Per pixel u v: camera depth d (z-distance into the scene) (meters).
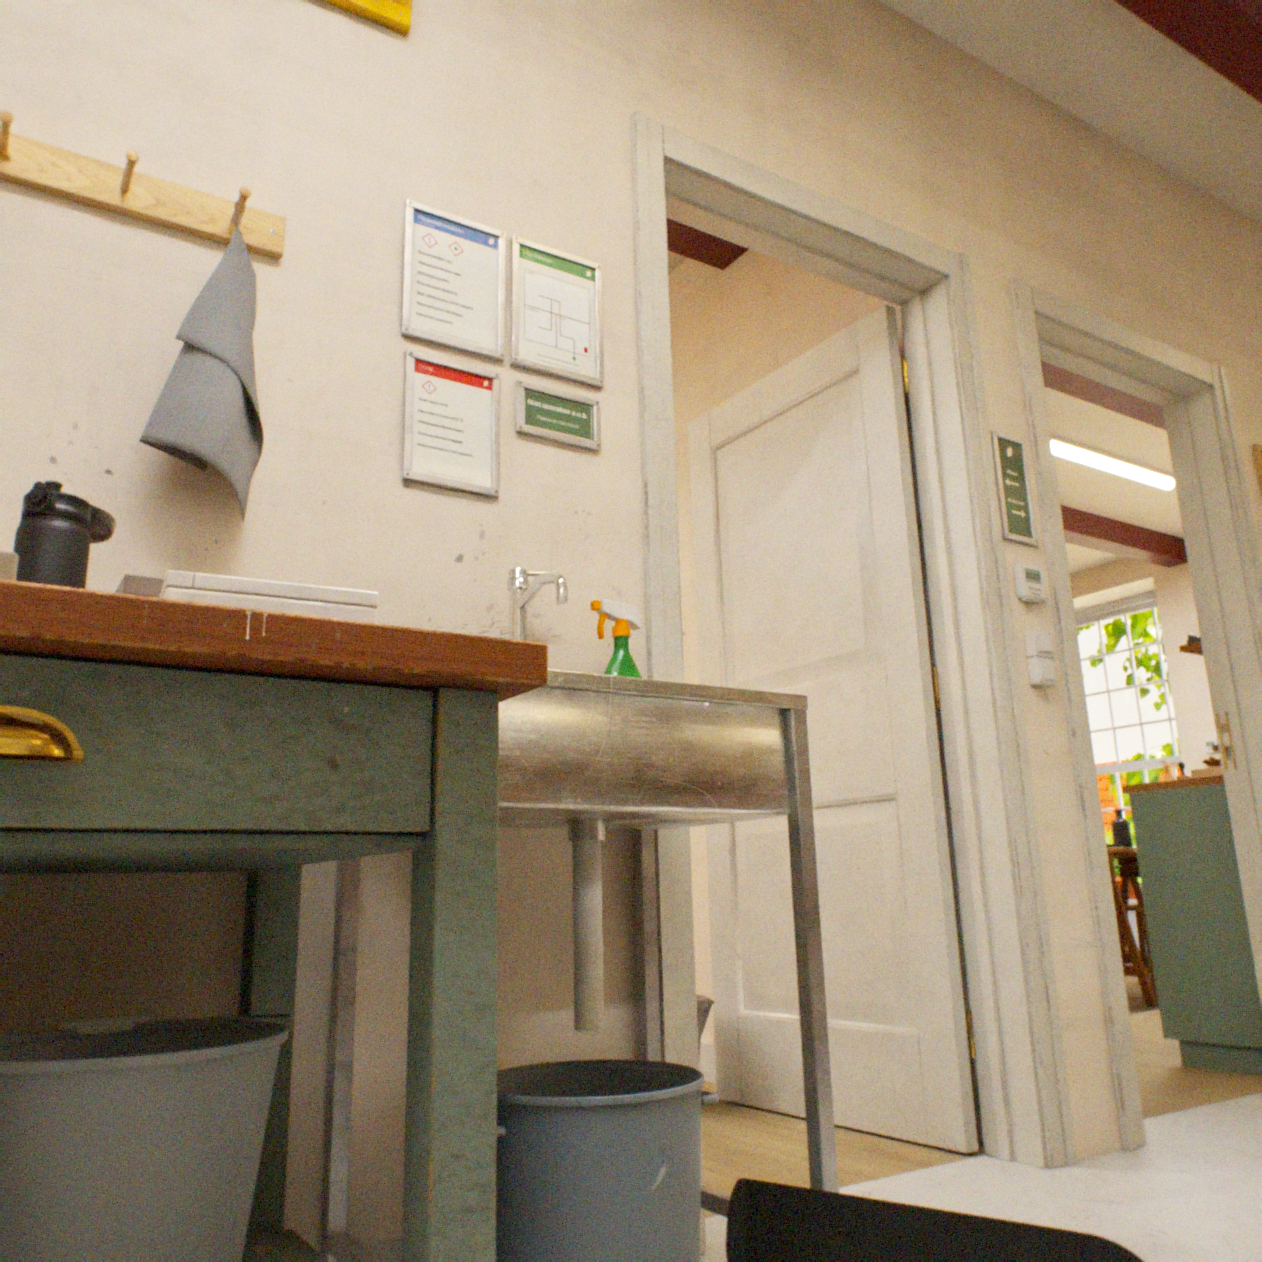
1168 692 7.875
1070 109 3.269
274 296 1.713
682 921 1.846
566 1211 1.241
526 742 1.288
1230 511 3.265
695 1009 1.820
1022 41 3.001
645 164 2.207
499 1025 1.641
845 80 2.688
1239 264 3.695
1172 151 3.469
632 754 1.366
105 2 1.671
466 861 0.918
